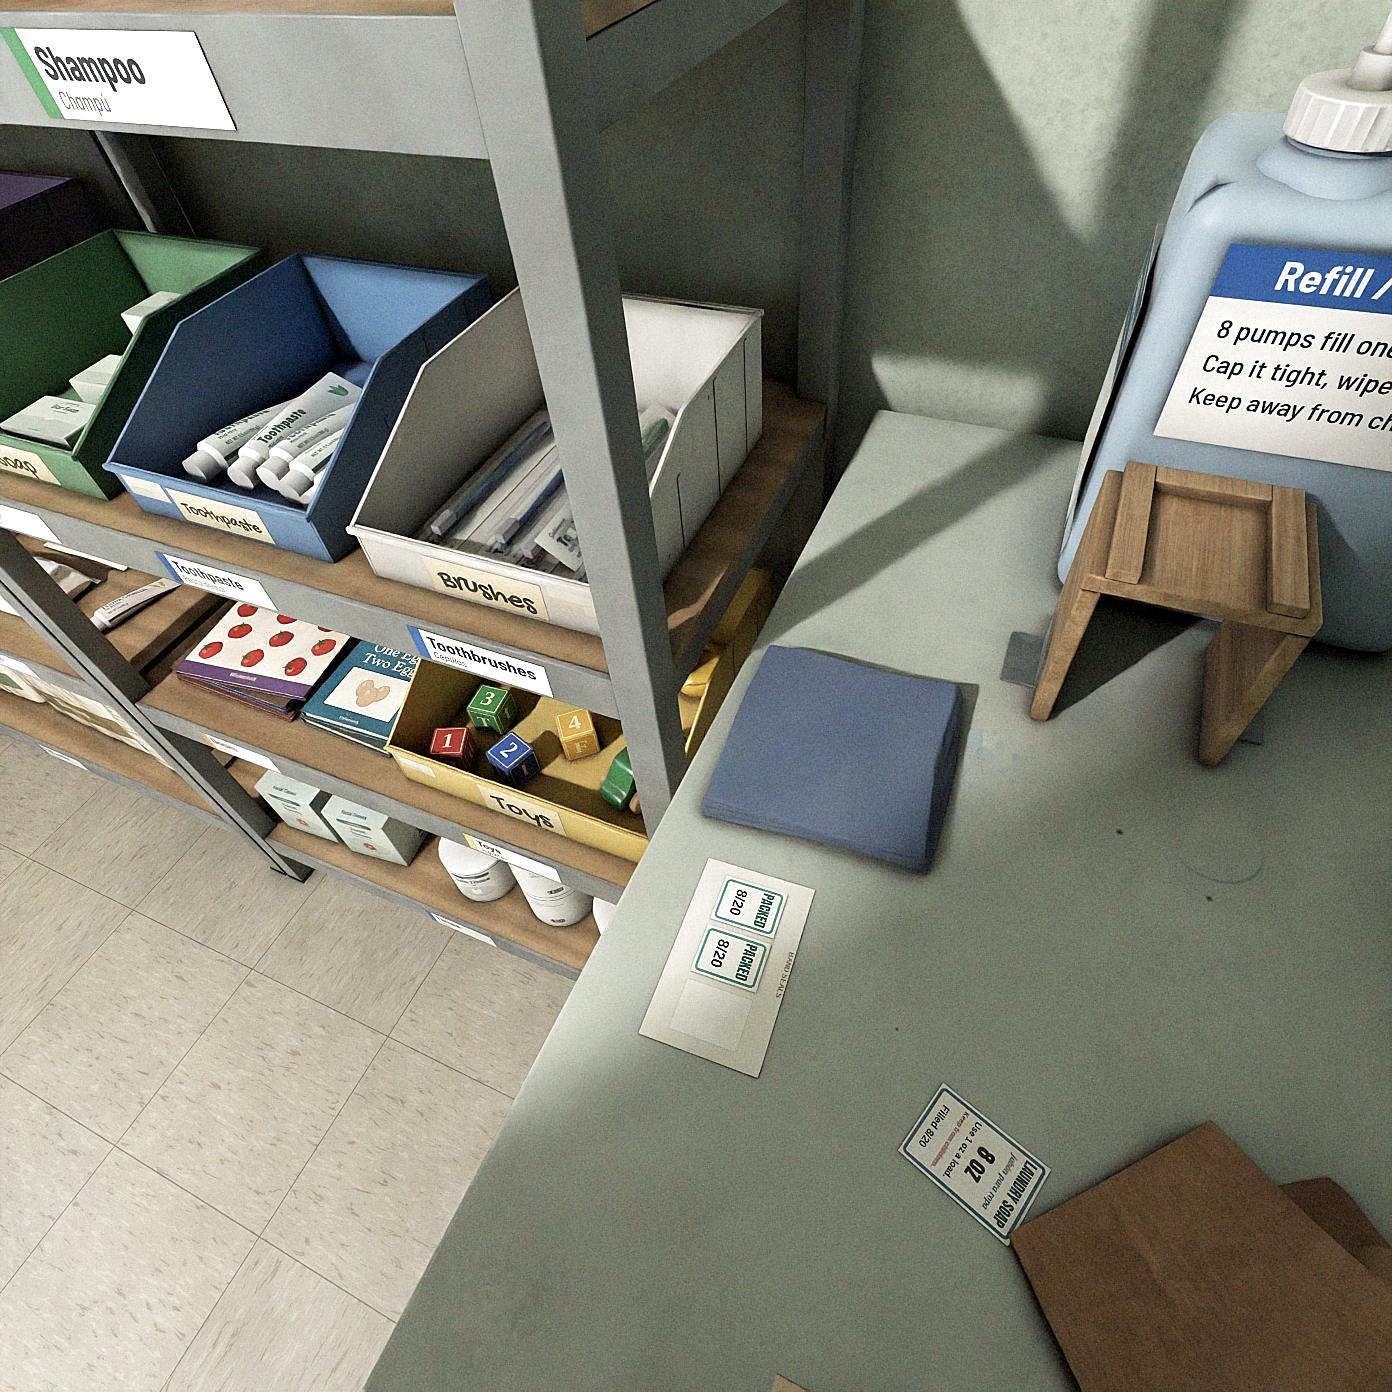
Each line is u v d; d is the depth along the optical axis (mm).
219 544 735
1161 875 489
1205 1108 408
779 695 576
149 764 1559
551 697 645
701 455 659
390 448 664
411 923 1481
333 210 958
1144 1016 438
